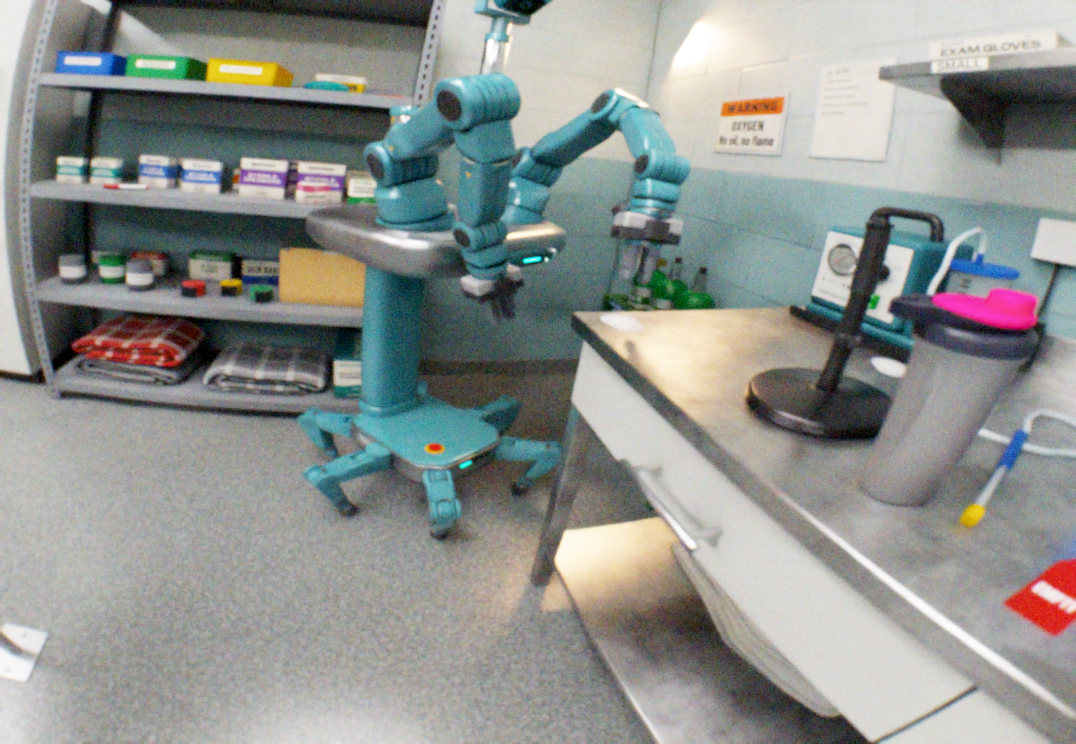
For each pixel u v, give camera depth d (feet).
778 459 1.278
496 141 2.318
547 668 1.983
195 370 5.066
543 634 2.327
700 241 5.256
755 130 4.574
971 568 0.689
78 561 1.959
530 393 6.416
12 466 2.661
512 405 4.842
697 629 1.947
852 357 2.193
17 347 3.879
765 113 4.455
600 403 2.253
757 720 1.151
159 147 5.188
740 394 1.750
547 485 4.317
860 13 3.430
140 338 4.595
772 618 0.944
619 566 2.569
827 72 3.745
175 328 5.009
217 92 4.146
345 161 5.877
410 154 2.746
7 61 3.482
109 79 3.799
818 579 0.888
